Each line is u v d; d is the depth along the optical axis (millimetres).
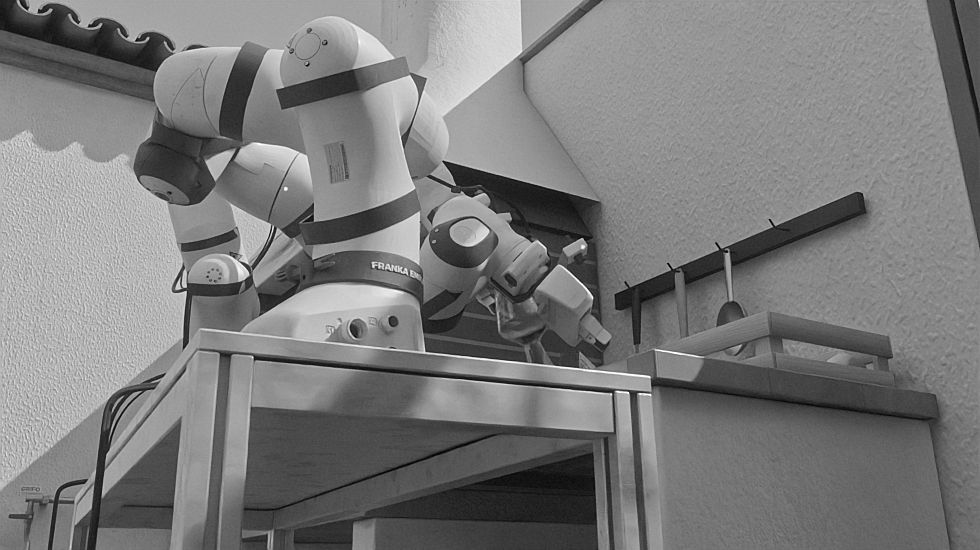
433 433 983
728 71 2022
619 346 2174
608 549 771
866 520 1315
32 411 3719
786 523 1222
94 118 4221
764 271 1837
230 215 1682
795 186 1807
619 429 784
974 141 1503
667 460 1138
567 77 2559
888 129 1647
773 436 1258
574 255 1394
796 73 1854
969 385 1440
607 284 2252
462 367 732
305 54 905
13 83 4063
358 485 1349
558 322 1391
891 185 1623
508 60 2732
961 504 1417
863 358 1545
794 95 1849
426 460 1140
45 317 3853
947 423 1459
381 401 694
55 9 4077
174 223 1661
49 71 4131
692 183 2058
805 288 1744
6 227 3871
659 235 2122
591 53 2480
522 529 1940
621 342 2171
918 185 1577
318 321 826
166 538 3859
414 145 1026
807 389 1296
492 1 2768
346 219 902
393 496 1222
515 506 1947
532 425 748
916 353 1526
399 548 1774
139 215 4205
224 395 645
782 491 1235
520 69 2748
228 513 615
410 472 1180
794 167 1817
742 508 1185
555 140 2517
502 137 2354
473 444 1029
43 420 3732
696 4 2150
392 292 897
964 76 1538
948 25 1579
